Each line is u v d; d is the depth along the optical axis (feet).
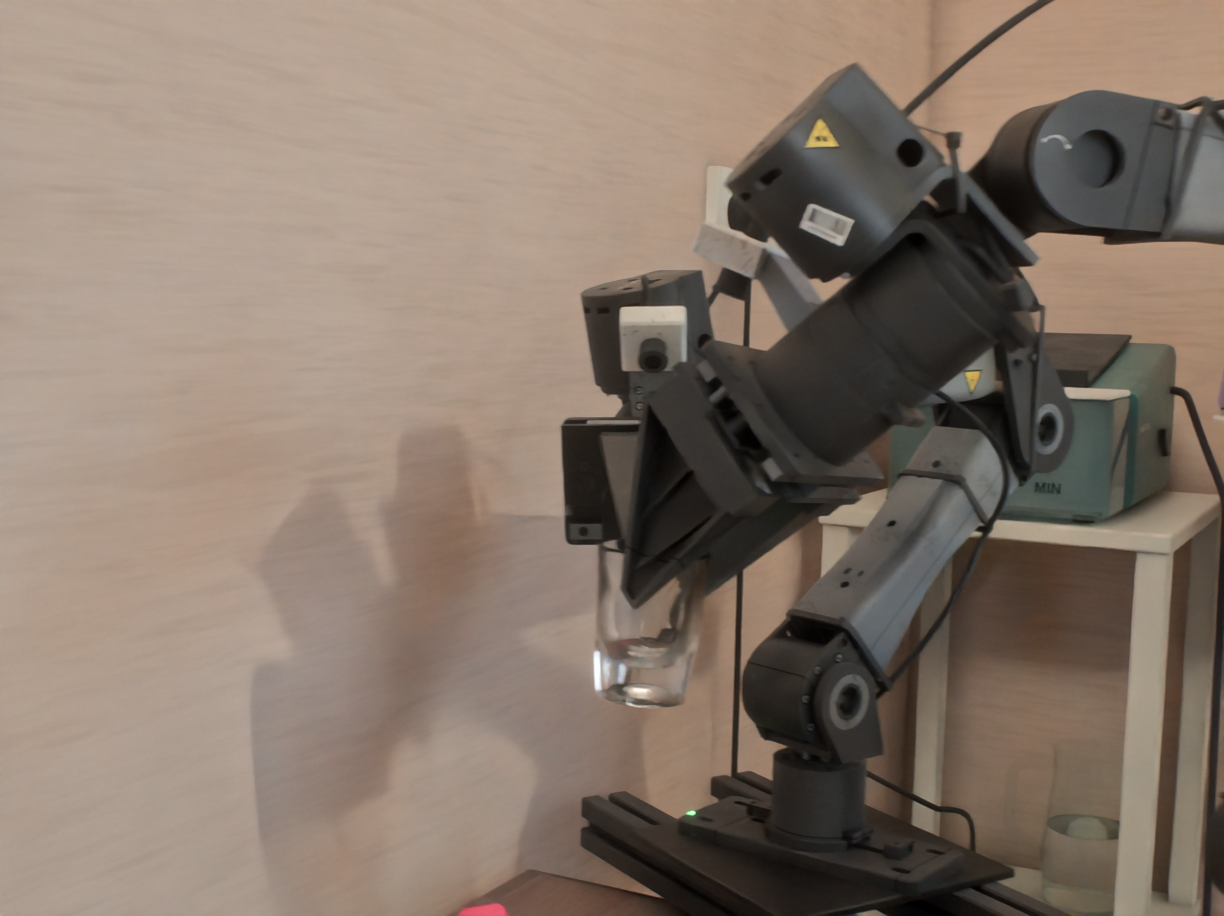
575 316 4.276
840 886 3.306
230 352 3.097
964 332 2.137
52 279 2.693
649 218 4.617
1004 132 2.274
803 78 5.580
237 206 3.086
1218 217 2.163
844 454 2.264
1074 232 2.321
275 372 3.218
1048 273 6.689
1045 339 6.362
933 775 6.893
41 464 2.699
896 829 3.679
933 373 2.179
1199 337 6.410
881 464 6.607
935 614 6.831
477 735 3.984
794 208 2.113
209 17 2.981
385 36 3.461
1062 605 6.773
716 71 4.950
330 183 3.331
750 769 5.578
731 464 2.193
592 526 2.881
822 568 5.737
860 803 3.462
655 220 4.652
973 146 6.802
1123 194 2.151
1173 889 6.423
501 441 3.991
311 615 3.372
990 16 6.719
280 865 3.333
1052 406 3.712
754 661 3.465
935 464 3.691
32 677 2.711
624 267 4.503
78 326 2.752
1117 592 6.654
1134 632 5.209
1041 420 3.690
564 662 4.351
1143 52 6.425
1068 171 2.138
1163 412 6.048
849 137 2.100
